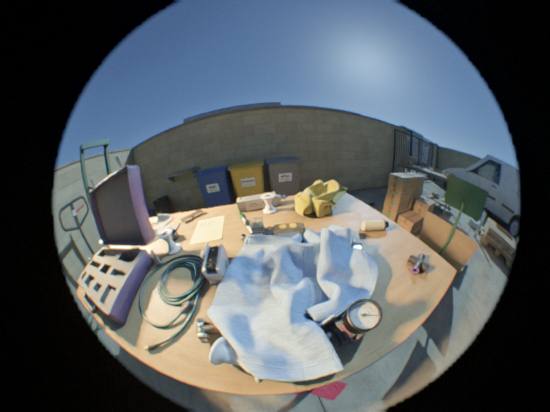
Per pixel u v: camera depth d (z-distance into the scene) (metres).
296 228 0.292
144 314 0.082
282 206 0.496
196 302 0.148
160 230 0.354
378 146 2.744
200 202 2.405
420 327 0.307
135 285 0.119
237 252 0.281
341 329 0.092
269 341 0.094
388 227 0.309
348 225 0.347
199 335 0.088
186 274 0.206
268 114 2.050
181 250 0.275
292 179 1.965
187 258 0.244
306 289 0.159
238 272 0.212
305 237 0.286
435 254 0.169
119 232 0.196
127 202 0.196
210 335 0.102
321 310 0.117
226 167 1.743
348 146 2.600
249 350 0.071
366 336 0.091
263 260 0.251
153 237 0.239
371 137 2.610
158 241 0.299
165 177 1.811
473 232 0.693
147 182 1.887
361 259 0.196
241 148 2.204
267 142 2.263
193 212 0.464
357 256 0.204
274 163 1.774
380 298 0.141
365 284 0.162
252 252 0.268
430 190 2.800
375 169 2.992
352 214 0.400
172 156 1.895
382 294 0.146
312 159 2.567
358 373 0.213
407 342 0.263
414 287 0.130
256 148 2.265
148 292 0.131
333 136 2.450
